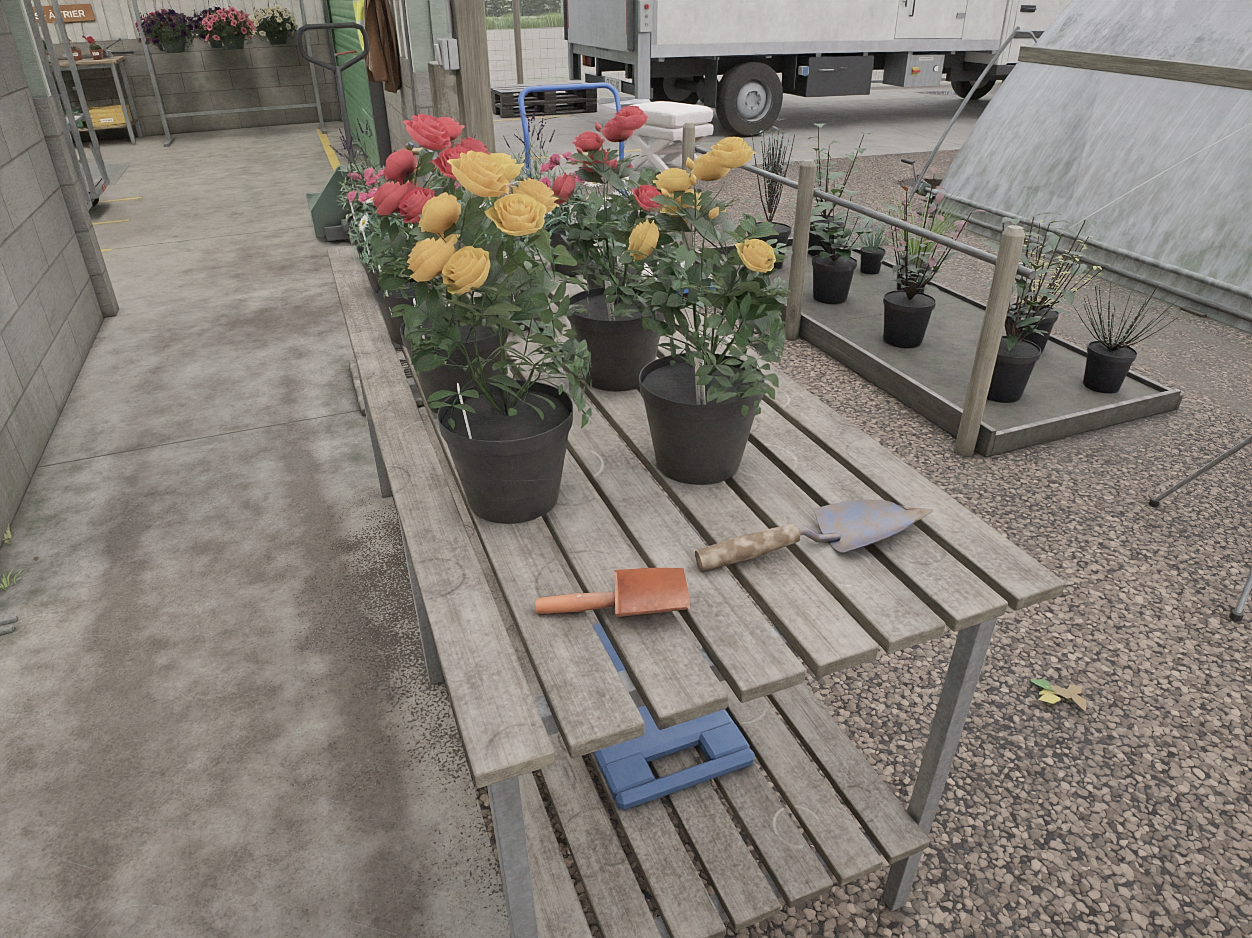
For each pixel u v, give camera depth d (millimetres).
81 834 1470
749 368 990
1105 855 1429
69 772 1591
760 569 956
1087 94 4638
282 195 6087
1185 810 1503
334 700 1765
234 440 2781
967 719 1709
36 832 1471
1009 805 1525
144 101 8715
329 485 2527
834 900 1369
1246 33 4053
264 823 1499
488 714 768
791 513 1056
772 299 1014
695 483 1115
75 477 2575
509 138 8231
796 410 1309
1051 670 1828
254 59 8925
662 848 1187
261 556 2213
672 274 963
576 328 1327
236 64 8882
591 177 1287
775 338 1040
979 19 8483
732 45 7638
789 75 8128
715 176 997
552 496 1050
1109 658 1857
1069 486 2500
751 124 8144
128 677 1819
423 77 3879
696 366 1013
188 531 2315
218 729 1692
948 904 1359
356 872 1416
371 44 4847
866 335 3466
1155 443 2733
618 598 875
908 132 8548
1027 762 1610
